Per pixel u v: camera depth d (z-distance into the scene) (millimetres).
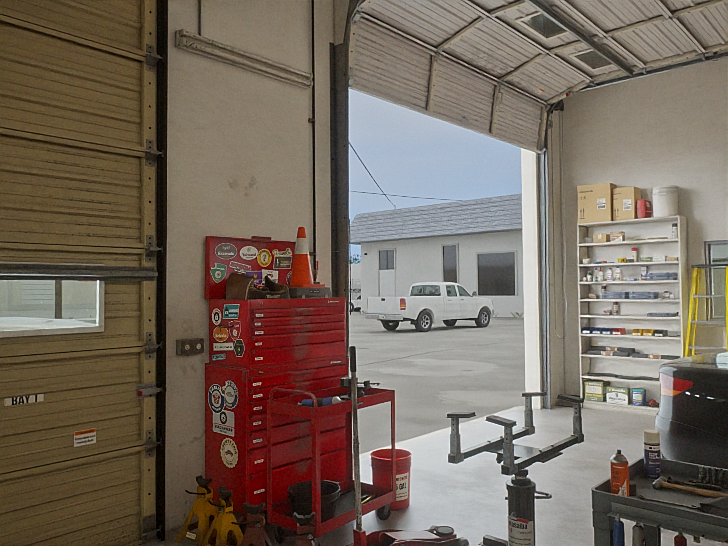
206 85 4300
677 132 7534
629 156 7917
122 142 3818
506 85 7112
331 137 5204
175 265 4080
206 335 4241
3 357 3258
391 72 5708
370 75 5511
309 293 4417
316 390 4302
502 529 3968
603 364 8091
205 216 4263
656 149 7696
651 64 7002
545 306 7927
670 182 7578
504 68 6814
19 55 3390
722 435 3836
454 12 5598
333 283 5170
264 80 4688
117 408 3744
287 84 4859
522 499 2870
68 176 3552
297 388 4172
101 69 3729
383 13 5384
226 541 3530
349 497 4222
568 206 8461
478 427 6904
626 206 7698
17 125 3327
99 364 3670
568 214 8459
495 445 3000
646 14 5817
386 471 4317
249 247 4496
